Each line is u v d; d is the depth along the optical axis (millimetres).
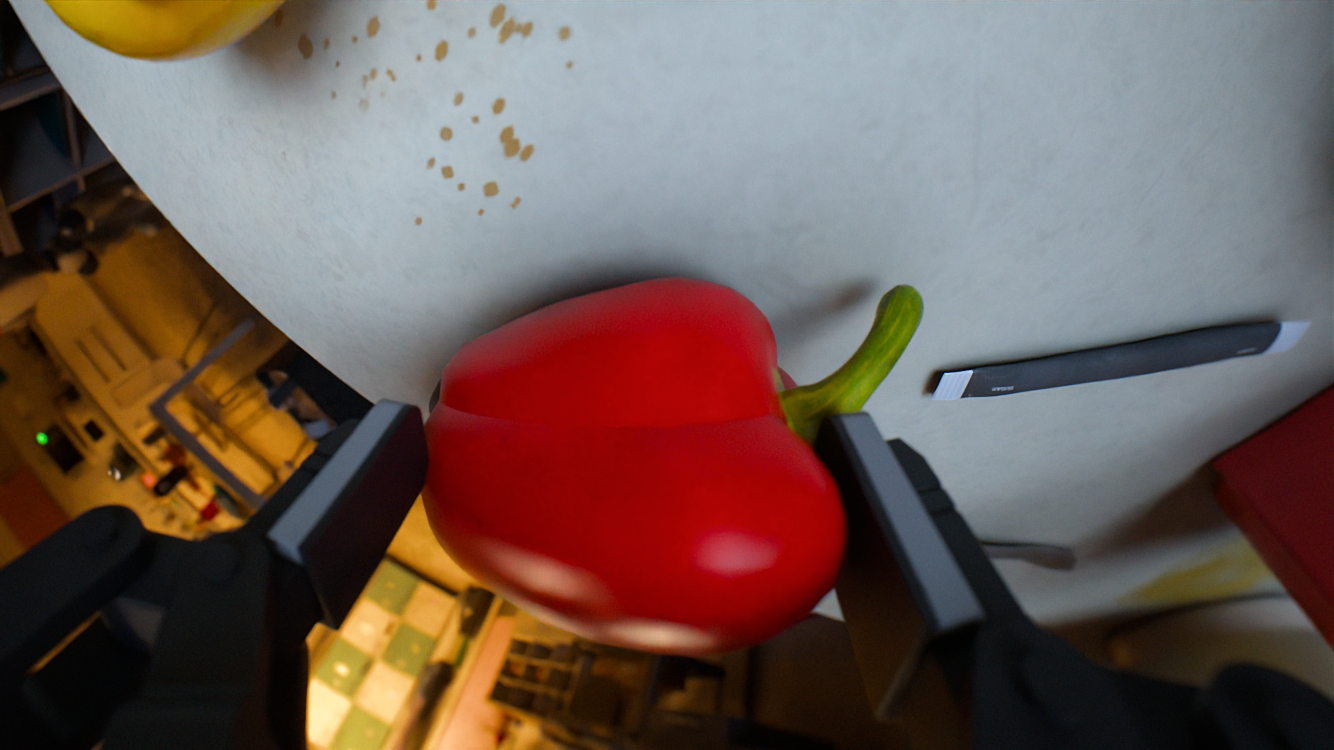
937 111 64
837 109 73
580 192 100
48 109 1439
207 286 2290
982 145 60
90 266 1285
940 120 63
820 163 76
